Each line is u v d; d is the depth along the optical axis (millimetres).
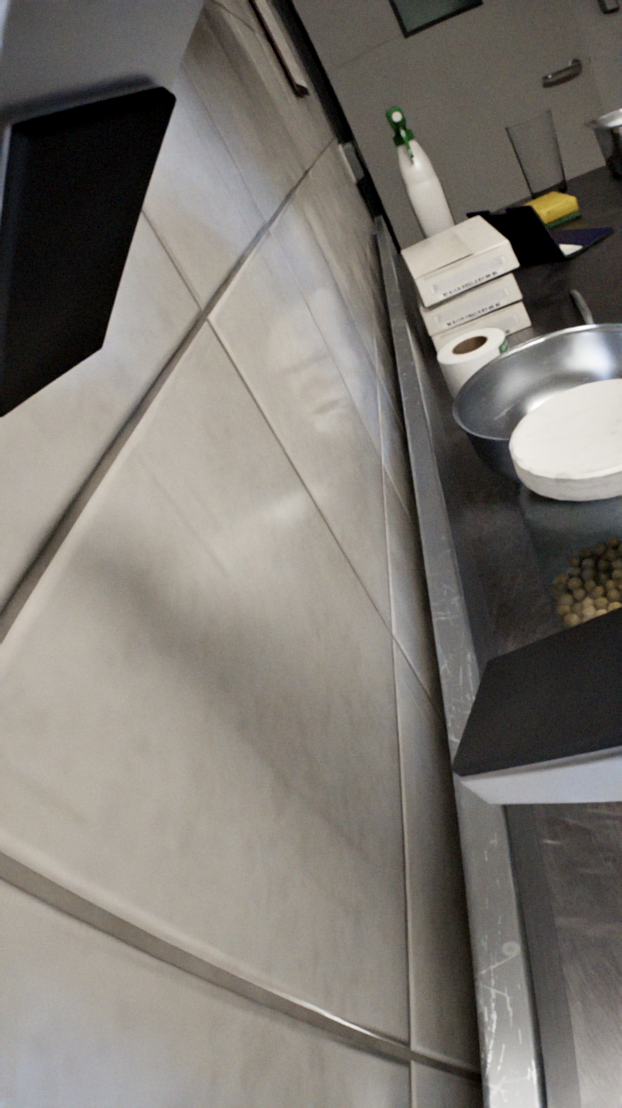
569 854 255
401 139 972
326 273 406
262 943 98
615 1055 189
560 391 493
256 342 204
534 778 58
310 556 186
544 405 293
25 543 79
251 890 101
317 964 112
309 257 363
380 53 1802
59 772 72
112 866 75
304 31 1994
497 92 1862
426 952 170
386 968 140
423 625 322
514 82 1837
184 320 153
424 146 1989
